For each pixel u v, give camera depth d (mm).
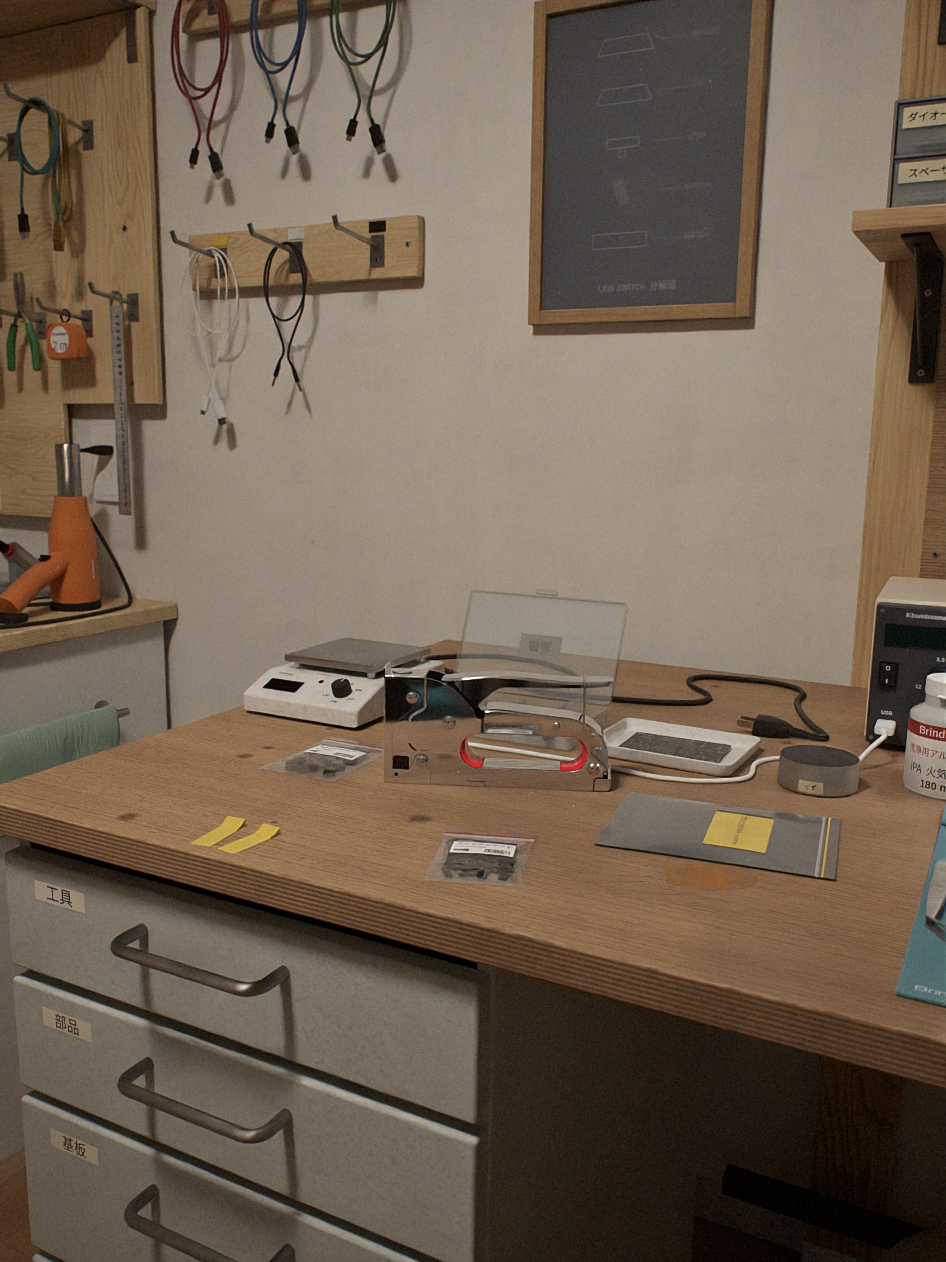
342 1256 685
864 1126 1230
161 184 1541
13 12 1508
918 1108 1238
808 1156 1310
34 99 1458
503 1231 667
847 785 794
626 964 541
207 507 1594
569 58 1226
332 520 1493
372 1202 666
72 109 1558
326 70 1388
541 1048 694
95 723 1475
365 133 1375
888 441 1105
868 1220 1189
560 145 1248
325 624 1526
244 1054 705
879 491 1116
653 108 1192
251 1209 717
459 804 766
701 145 1174
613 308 1241
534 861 665
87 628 1493
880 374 1098
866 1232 1186
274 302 1482
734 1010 518
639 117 1201
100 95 1530
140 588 1683
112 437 1651
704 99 1165
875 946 561
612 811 757
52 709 1472
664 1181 1016
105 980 751
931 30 1030
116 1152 774
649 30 1180
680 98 1177
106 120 1532
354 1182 670
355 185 1394
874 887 635
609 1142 847
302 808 752
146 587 1677
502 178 1298
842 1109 1239
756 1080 1326
